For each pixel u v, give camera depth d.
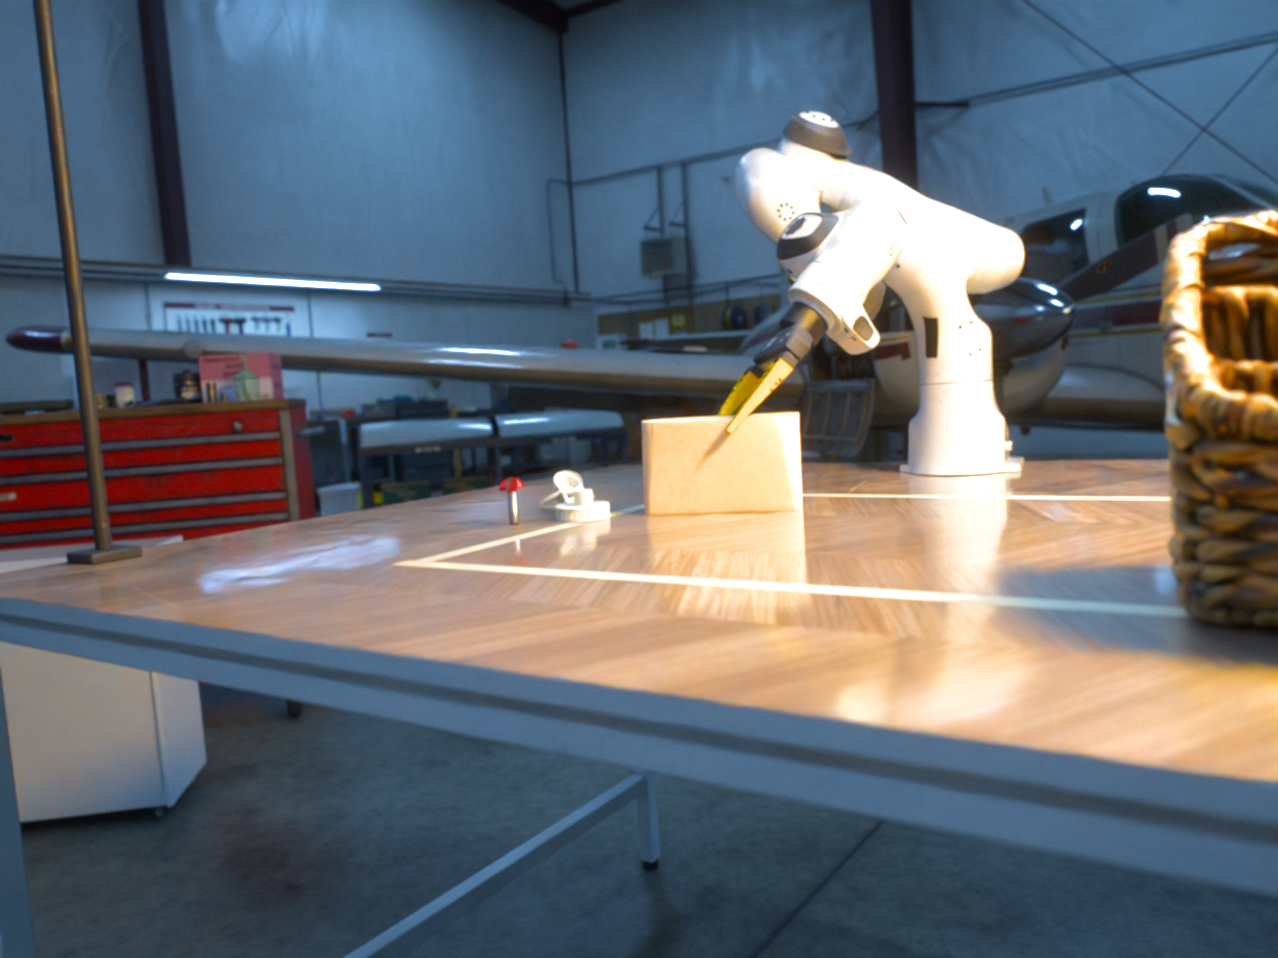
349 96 11.363
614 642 0.648
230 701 3.626
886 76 10.933
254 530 1.375
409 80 12.104
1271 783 0.381
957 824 0.462
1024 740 0.436
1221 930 1.807
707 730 0.523
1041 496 1.215
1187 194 5.617
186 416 3.222
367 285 10.559
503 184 13.474
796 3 12.344
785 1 12.420
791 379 4.696
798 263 1.342
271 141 10.538
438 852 2.315
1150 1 10.154
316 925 2.023
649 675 0.569
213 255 9.995
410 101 12.121
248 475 3.277
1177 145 10.162
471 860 2.264
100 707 2.534
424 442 6.446
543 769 2.783
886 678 0.536
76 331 1.150
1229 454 0.562
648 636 0.658
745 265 13.129
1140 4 10.212
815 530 1.062
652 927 1.937
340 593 0.876
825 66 12.206
